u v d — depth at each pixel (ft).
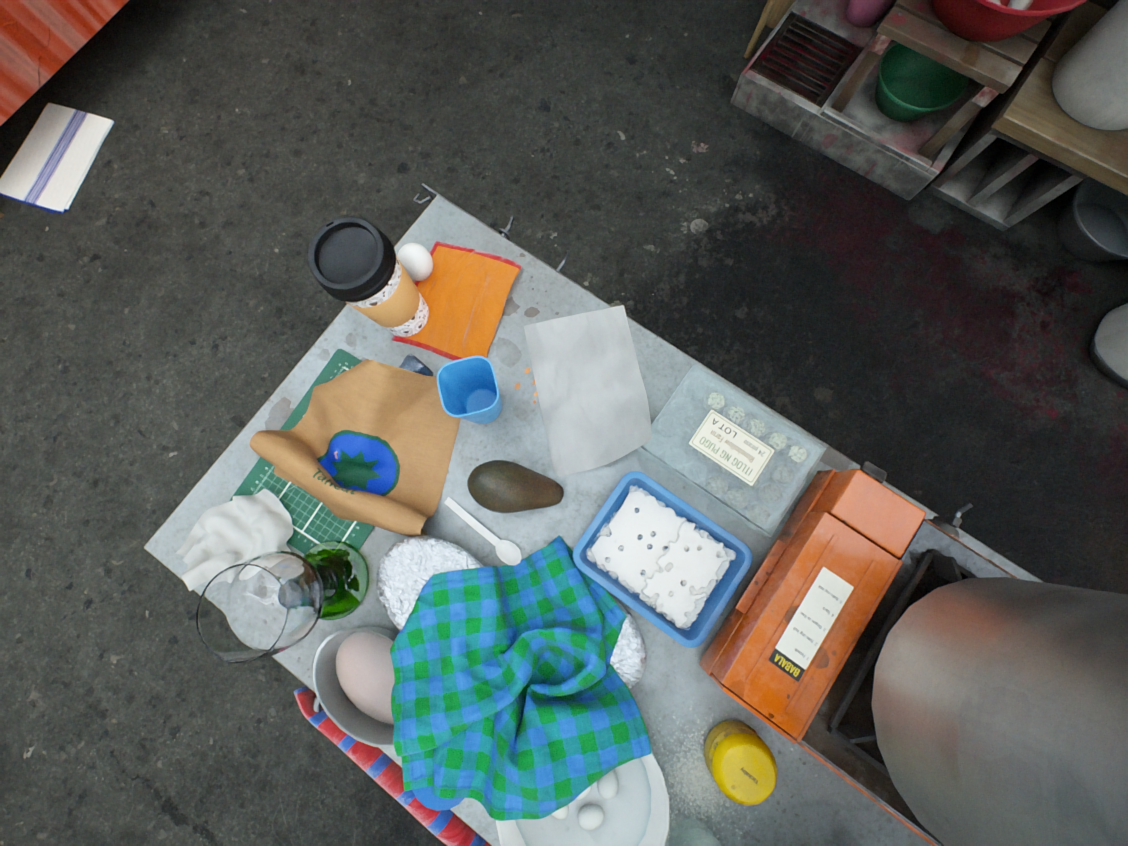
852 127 4.756
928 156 4.700
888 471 4.534
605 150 5.267
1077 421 4.566
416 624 1.751
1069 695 0.974
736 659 1.596
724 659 1.665
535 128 5.346
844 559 1.644
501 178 5.244
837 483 1.760
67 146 5.455
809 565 1.643
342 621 1.926
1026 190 4.829
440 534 1.977
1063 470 4.488
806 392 4.698
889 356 4.739
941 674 1.257
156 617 4.497
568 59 5.499
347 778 4.195
